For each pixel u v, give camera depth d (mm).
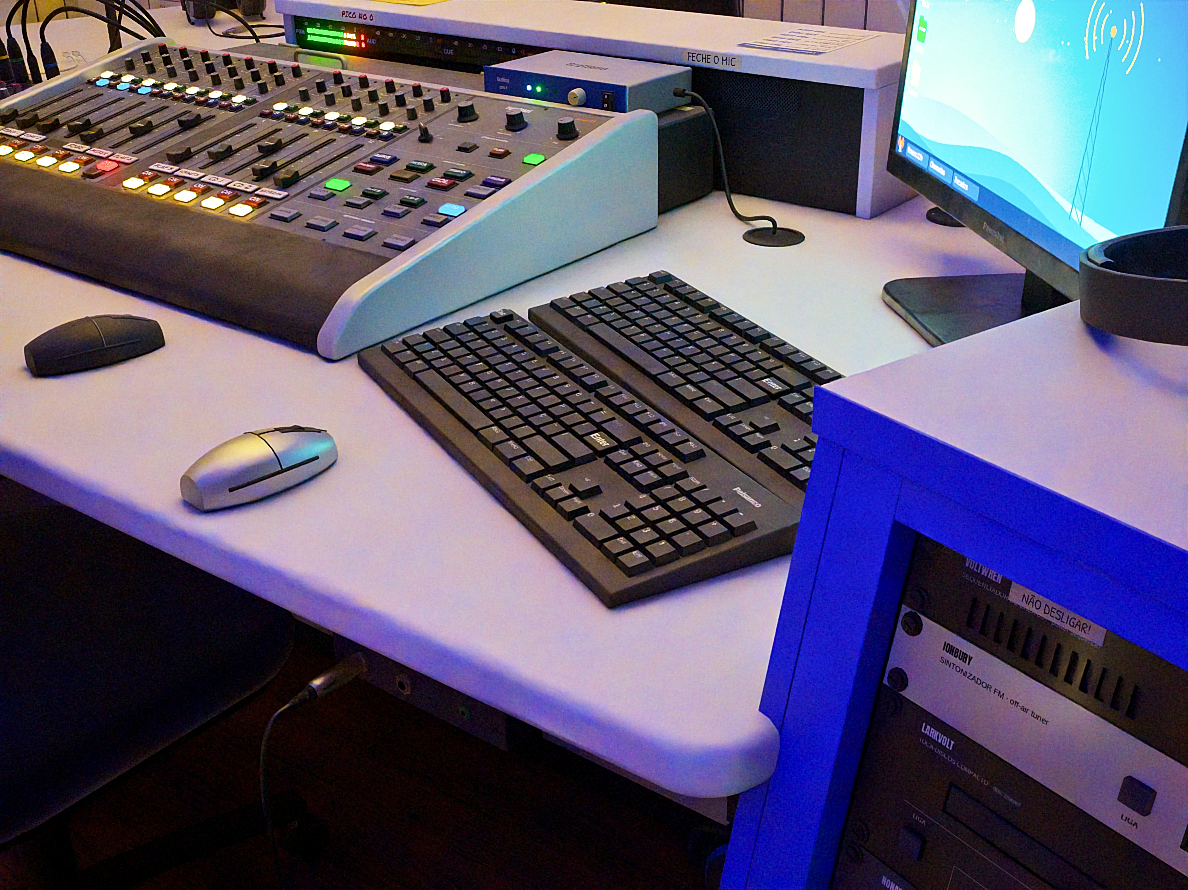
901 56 1523
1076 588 591
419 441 1059
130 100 1747
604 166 1425
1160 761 588
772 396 1071
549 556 902
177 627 1358
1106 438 632
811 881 738
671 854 1748
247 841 1781
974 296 1286
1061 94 1095
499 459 1001
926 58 1337
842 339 1231
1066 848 628
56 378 1180
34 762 1192
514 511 947
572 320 1241
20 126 1706
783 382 1089
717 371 1117
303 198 1420
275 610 1407
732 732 736
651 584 851
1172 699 581
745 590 862
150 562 1472
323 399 1132
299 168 1488
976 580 656
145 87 1765
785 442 1000
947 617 672
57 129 1692
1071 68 1079
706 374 1110
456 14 1827
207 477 959
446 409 1079
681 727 741
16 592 1409
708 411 1053
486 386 1099
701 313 1233
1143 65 985
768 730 741
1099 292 718
